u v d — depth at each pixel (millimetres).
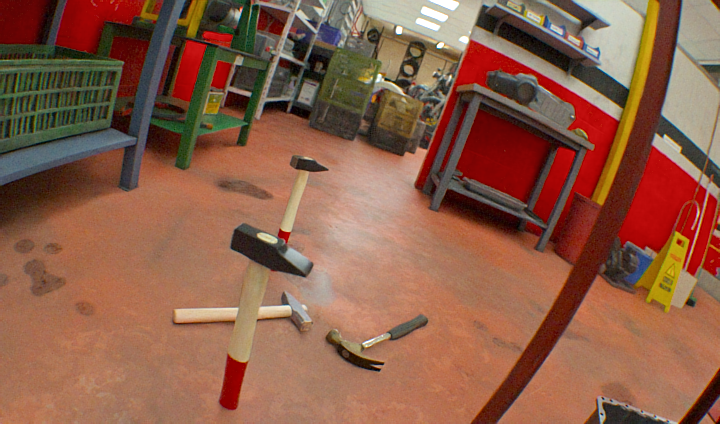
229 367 480
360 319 909
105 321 553
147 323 606
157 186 1181
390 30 13688
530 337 1092
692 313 2359
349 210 1697
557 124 2024
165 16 907
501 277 1555
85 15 1135
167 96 2049
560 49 2275
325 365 704
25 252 574
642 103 215
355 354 727
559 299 262
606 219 234
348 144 3576
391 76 15135
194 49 2277
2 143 535
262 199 1441
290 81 4485
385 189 2340
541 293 1531
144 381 481
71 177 965
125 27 1374
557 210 2199
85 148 783
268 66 1974
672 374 1062
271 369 638
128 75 1671
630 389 896
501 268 1674
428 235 1761
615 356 1115
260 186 1573
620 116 2438
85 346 475
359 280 1105
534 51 2384
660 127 2412
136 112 991
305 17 4615
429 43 13406
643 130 209
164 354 558
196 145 1803
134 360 510
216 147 1898
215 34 2478
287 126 3354
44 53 864
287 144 2592
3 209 640
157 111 1594
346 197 1874
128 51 1577
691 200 2404
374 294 1055
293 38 4126
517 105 2018
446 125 2591
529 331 1133
